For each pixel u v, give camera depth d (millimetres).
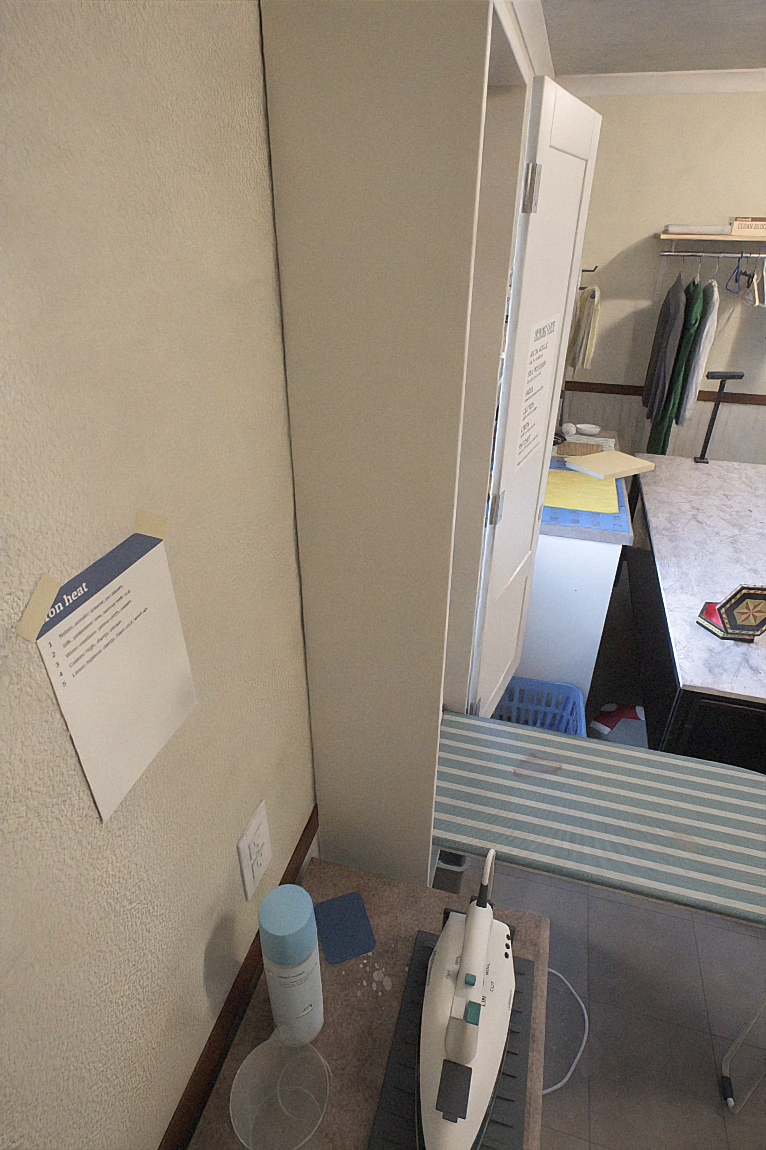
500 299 936
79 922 469
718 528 2401
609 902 1885
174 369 485
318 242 605
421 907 937
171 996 631
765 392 3553
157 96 422
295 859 960
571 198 1082
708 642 1747
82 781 449
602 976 1700
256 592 690
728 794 1150
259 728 755
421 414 662
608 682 2785
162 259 452
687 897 973
